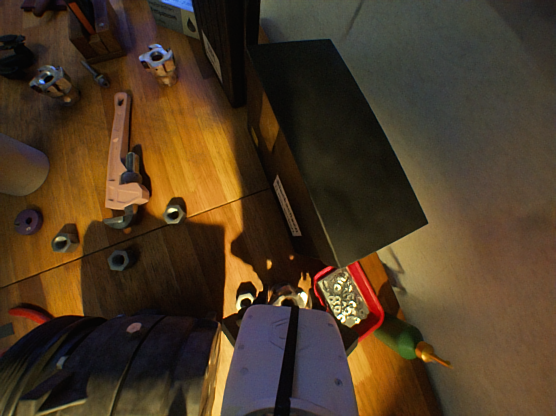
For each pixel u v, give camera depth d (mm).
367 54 212
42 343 123
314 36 282
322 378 102
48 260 229
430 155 190
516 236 137
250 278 270
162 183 279
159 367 124
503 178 135
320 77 184
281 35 367
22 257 223
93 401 100
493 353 179
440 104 162
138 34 334
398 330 233
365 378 263
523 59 97
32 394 85
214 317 234
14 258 221
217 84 335
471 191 163
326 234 147
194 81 329
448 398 266
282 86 173
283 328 147
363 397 256
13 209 234
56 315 217
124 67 313
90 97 290
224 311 255
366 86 233
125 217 243
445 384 266
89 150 271
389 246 304
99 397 103
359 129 176
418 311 285
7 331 199
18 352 112
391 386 265
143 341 142
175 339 146
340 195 157
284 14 327
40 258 228
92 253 246
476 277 181
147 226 263
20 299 212
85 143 273
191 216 279
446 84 150
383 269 307
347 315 269
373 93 228
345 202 156
